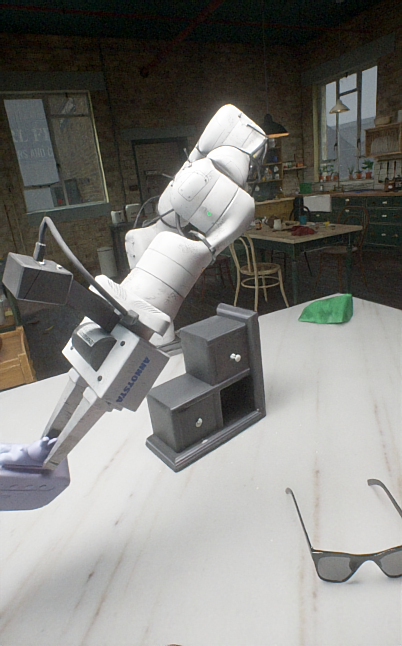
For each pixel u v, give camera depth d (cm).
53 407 91.8
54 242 584.5
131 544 53.9
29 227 563.9
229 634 41.9
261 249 515.3
